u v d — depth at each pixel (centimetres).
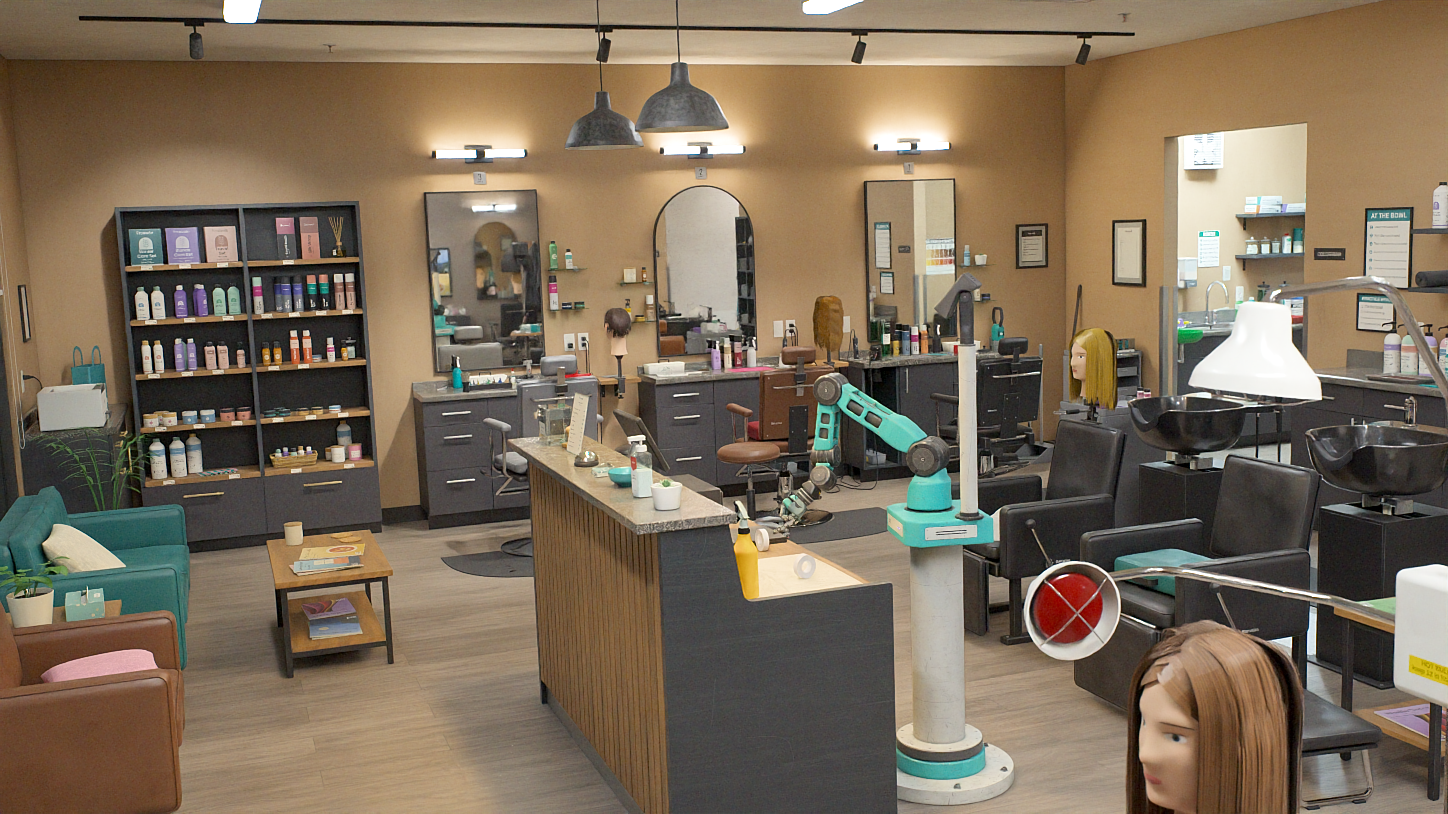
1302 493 506.9
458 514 883.7
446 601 706.0
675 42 823.1
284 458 859.1
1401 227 758.7
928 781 448.5
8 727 396.3
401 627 662.4
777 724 399.2
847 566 747.4
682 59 909.6
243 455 864.3
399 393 894.5
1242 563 488.0
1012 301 1045.3
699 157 945.1
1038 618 220.5
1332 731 427.2
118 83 817.9
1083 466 631.1
